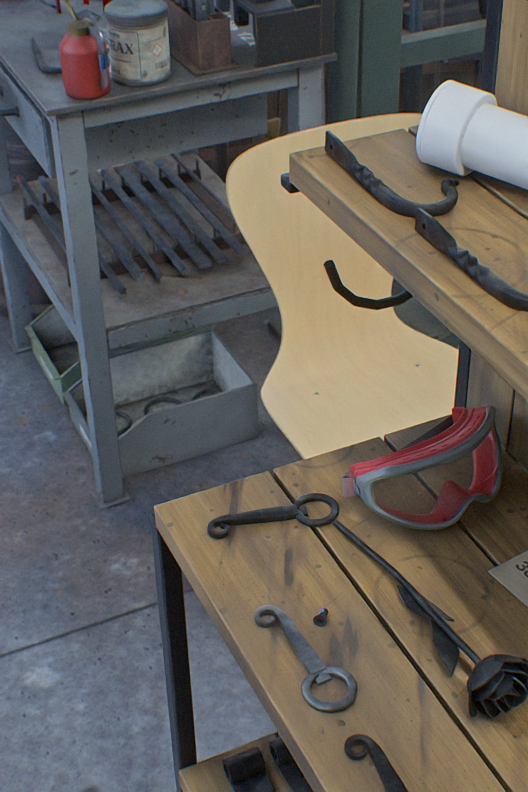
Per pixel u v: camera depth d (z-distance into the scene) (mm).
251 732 2076
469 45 2581
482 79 1091
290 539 1124
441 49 2557
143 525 2490
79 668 2195
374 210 941
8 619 2292
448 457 1100
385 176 986
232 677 2172
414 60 2543
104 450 2464
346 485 1130
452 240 874
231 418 2647
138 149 2261
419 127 957
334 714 966
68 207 2150
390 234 911
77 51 2002
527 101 1037
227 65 2144
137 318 2348
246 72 2135
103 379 2372
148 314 2358
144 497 2558
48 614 2300
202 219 2654
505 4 1030
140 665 2198
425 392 2115
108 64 2016
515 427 1193
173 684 1312
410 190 966
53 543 2453
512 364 792
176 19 2165
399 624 1039
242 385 2708
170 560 1214
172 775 2011
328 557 1105
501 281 835
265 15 2099
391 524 1138
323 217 2089
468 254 859
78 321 2303
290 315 2174
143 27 2032
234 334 3035
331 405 2098
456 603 1057
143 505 2538
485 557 1101
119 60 2071
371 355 2228
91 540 2458
